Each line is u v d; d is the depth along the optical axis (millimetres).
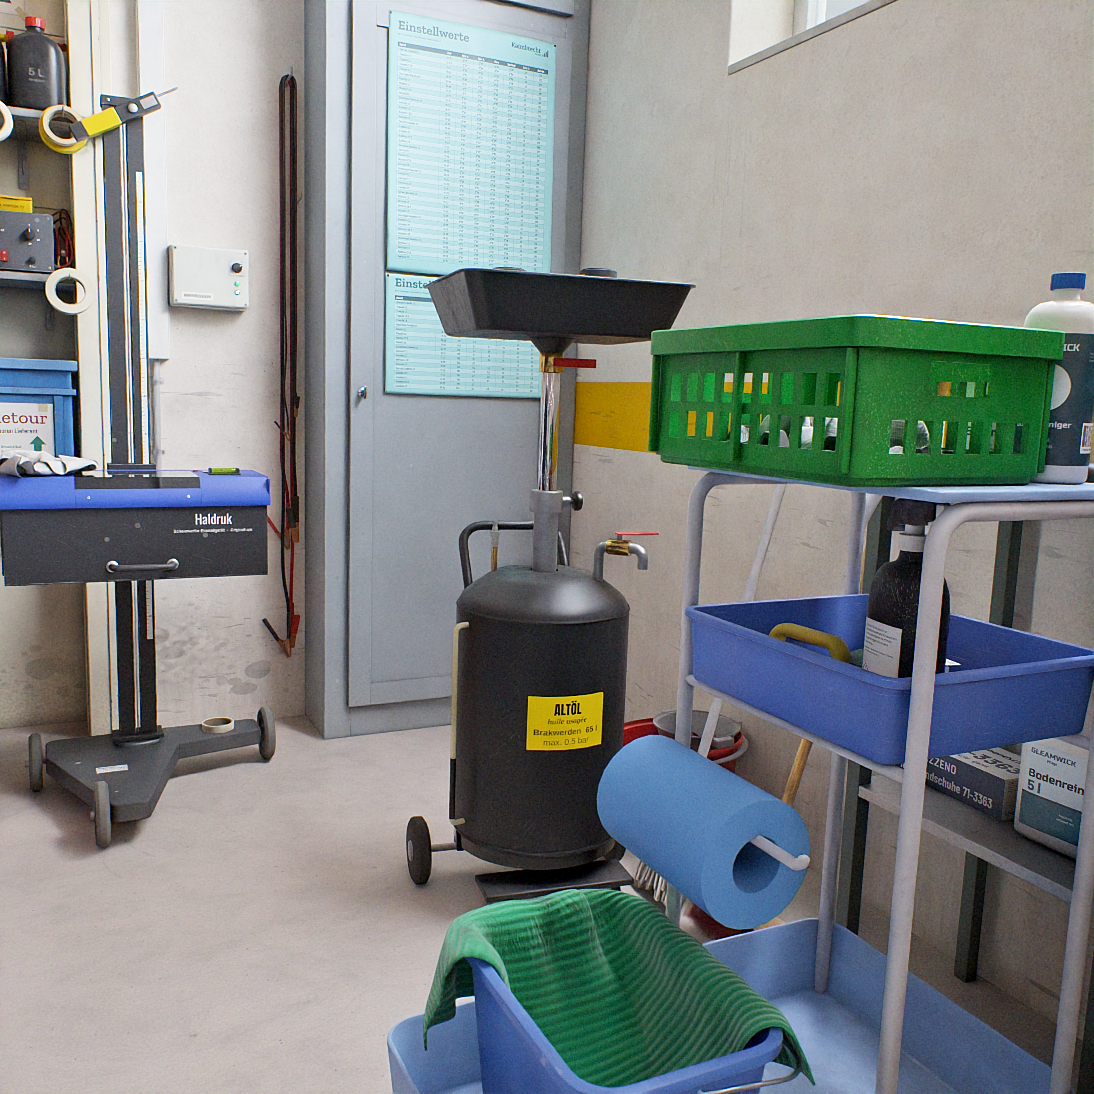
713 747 2520
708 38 2709
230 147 3116
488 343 3252
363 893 2255
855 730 1130
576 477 3469
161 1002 1832
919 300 2090
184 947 2014
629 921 1370
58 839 2470
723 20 2648
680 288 1964
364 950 2025
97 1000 1831
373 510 3180
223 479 2591
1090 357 1151
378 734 3306
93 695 3145
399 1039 1353
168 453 3166
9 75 2765
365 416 3117
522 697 2020
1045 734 1202
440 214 3124
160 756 2735
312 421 3234
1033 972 1898
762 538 2301
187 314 3131
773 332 1098
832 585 2351
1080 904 1229
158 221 3018
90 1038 1725
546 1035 1317
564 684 2018
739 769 2696
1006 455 1106
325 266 3024
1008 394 1094
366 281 3058
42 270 2897
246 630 3352
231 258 3081
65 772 2608
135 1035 1737
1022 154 1860
